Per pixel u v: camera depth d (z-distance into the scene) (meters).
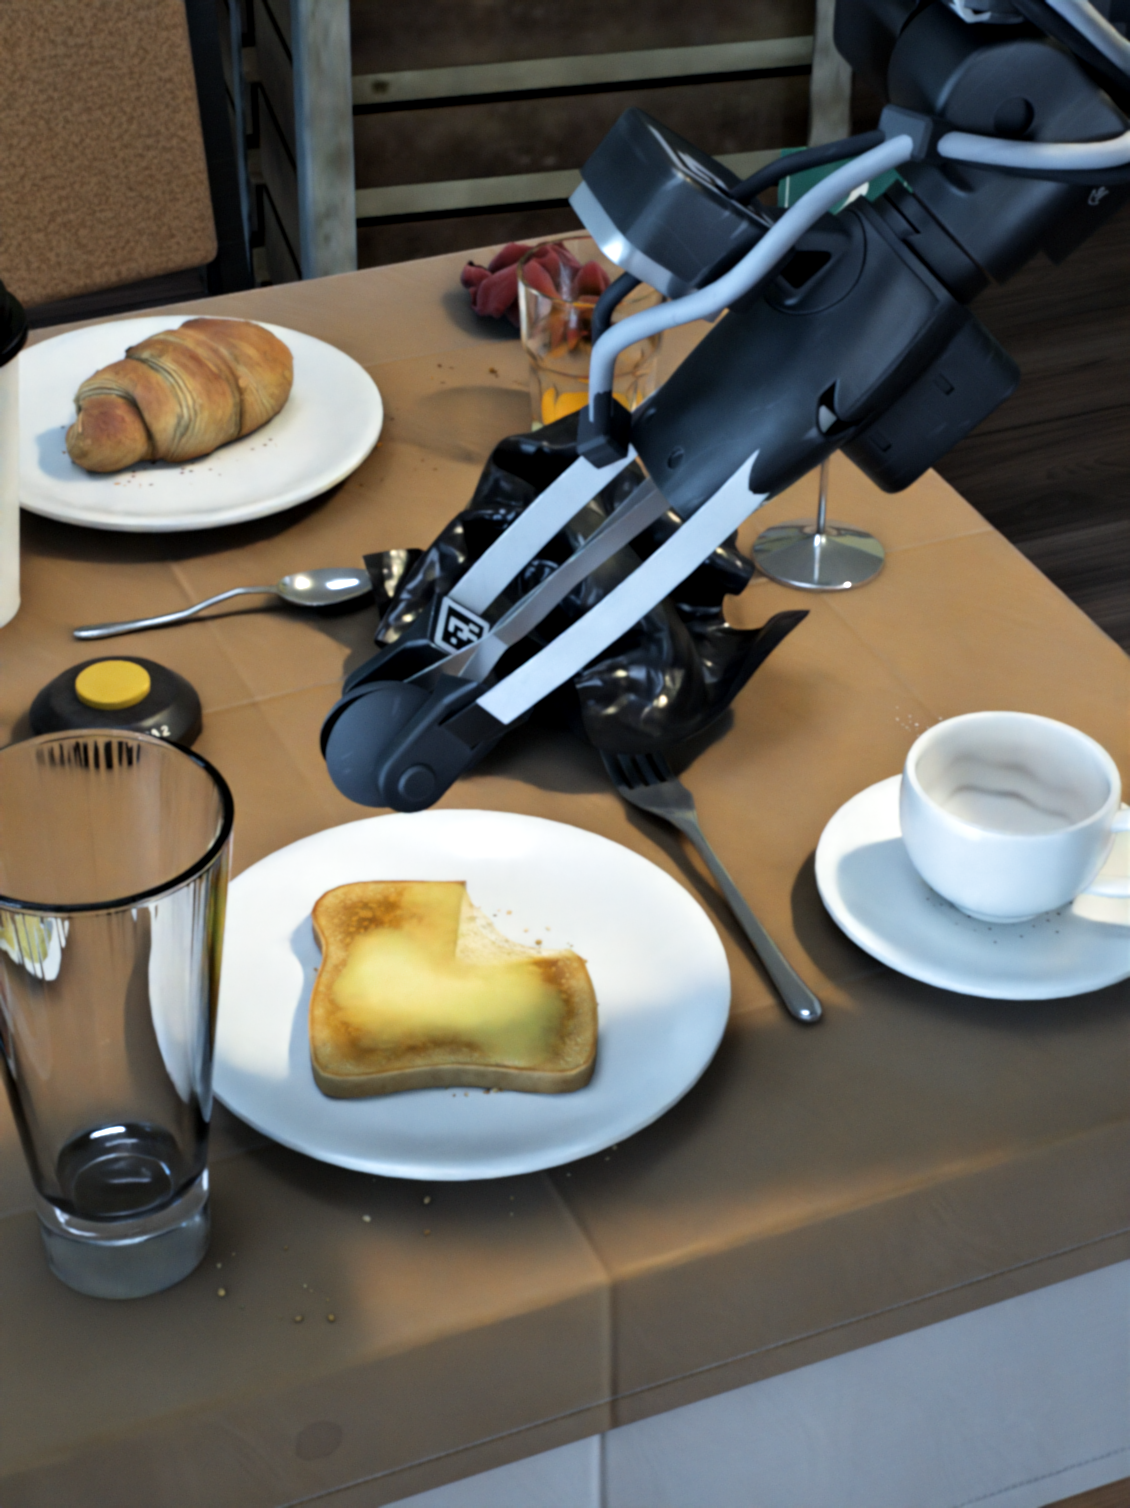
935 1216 1.003
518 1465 0.989
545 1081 1.003
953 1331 1.048
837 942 1.094
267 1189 0.984
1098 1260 1.050
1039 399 2.988
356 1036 1.014
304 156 2.342
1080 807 1.104
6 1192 0.982
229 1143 1.002
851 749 1.195
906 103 0.803
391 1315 0.939
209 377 1.334
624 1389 0.981
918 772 1.096
